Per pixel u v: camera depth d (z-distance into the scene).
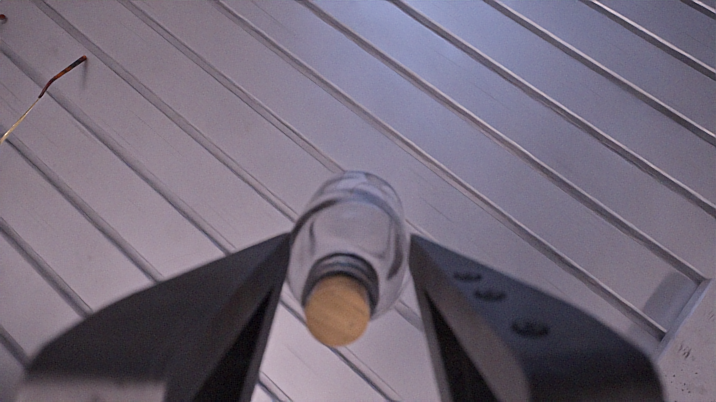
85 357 0.071
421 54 0.508
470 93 0.492
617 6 0.514
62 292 0.456
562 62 0.498
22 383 0.069
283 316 0.434
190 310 0.086
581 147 0.469
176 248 0.457
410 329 0.426
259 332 0.118
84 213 0.481
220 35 0.526
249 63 0.514
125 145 0.491
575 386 0.070
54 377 0.069
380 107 0.492
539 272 0.436
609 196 0.454
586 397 0.070
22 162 0.491
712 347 0.395
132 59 0.521
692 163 0.460
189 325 0.081
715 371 0.389
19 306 0.447
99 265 0.456
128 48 0.526
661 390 0.070
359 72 0.505
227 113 0.497
